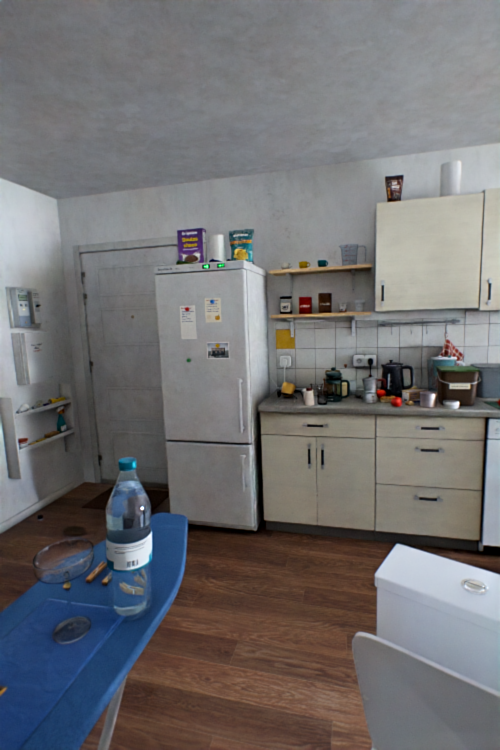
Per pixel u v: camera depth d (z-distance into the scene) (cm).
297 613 200.1
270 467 265.8
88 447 369.5
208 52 160.0
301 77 178.9
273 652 177.3
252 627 192.0
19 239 303.4
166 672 169.0
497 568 229.5
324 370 304.7
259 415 279.6
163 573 96.2
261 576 229.7
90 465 371.9
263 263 305.1
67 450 350.7
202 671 168.9
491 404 238.1
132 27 145.0
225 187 303.8
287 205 294.5
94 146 241.3
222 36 151.2
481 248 240.6
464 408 231.7
